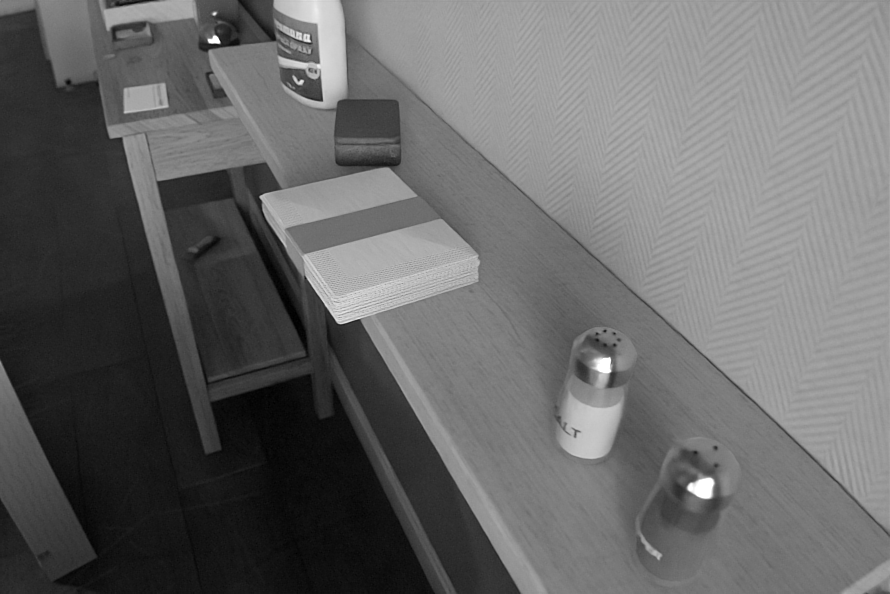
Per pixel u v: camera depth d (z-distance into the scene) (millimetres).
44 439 1590
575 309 537
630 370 380
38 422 1629
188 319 1347
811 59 363
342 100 754
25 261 2131
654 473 417
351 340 1506
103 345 1847
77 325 1906
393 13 862
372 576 1360
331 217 584
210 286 1733
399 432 1330
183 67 1258
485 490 404
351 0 986
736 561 371
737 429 446
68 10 3047
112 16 1412
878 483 387
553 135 609
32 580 1307
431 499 1242
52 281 2056
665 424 448
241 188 2057
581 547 377
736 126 425
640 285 551
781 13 372
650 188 512
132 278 2078
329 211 592
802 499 404
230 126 1170
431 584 1343
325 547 1406
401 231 571
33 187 2487
